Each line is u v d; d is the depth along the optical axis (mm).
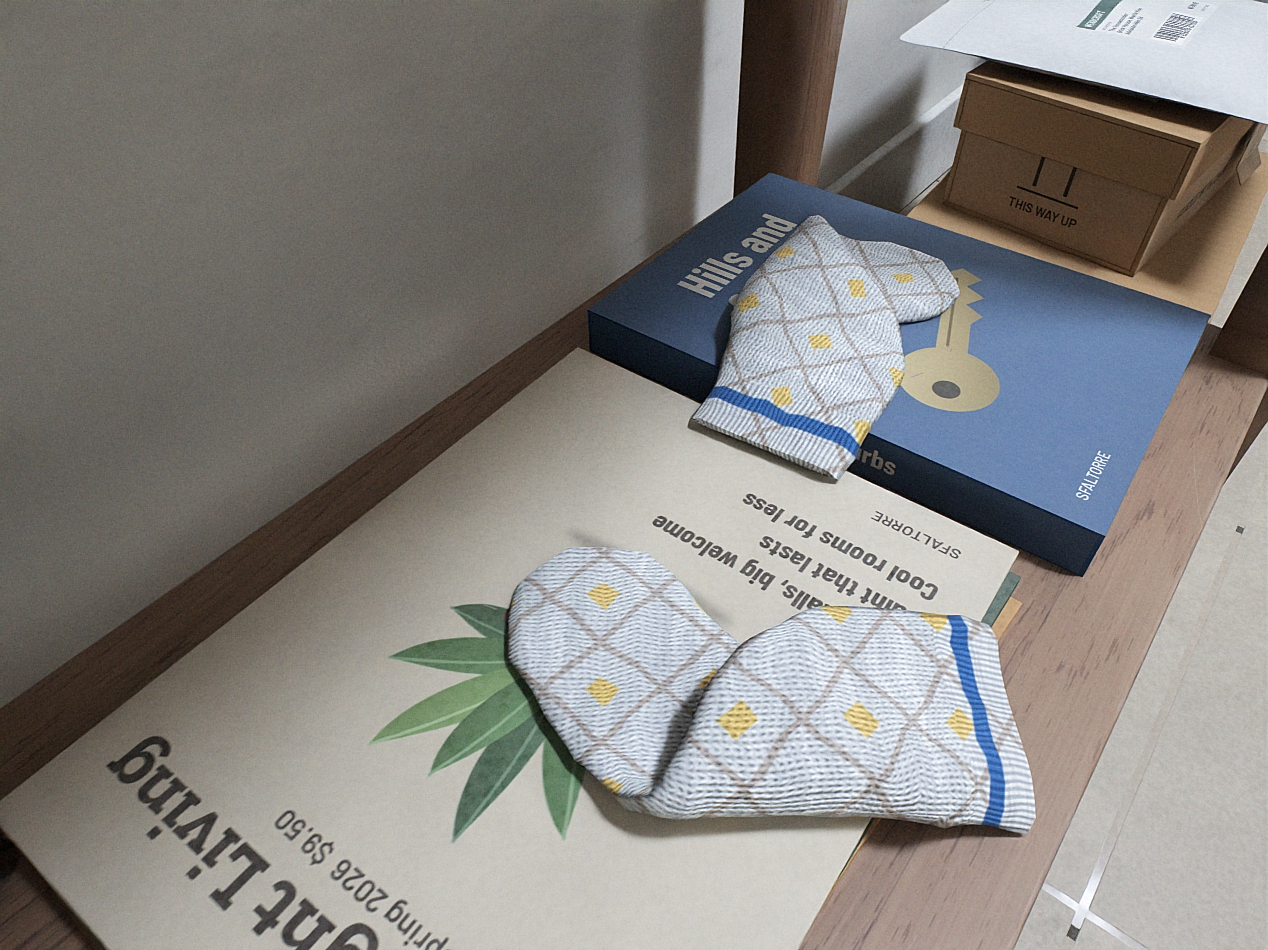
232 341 377
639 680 285
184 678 294
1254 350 426
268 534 357
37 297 308
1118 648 320
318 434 439
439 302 466
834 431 360
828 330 394
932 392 383
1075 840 472
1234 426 403
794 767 247
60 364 324
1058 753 292
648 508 347
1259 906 448
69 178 299
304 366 414
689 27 531
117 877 249
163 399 363
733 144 630
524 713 285
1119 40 600
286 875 250
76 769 272
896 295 419
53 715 301
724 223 481
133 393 352
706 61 560
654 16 501
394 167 404
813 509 347
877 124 816
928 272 433
